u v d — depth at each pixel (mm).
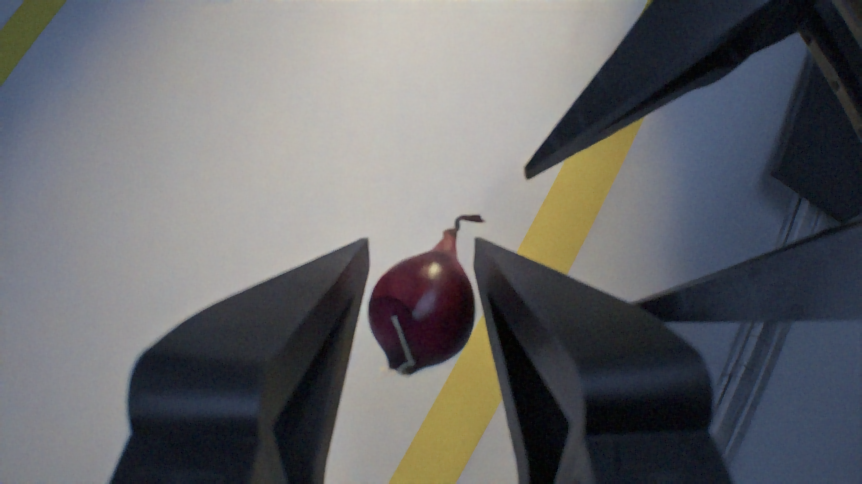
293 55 320
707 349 304
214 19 322
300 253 299
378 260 301
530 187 315
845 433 299
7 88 305
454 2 334
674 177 322
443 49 328
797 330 310
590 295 99
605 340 80
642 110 136
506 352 119
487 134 319
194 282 291
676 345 77
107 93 308
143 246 293
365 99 318
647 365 73
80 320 283
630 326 85
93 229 293
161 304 288
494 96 324
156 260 292
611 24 339
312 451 102
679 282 310
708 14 109
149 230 295
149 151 303
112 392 277
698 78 136
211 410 69
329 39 324
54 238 290
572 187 316
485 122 320
